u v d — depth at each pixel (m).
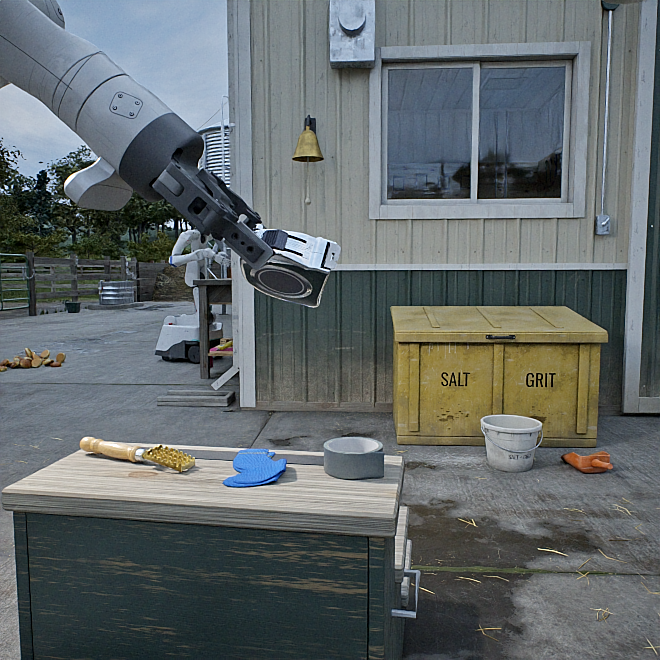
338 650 0.856
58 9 0.551
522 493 2.533
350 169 3.887
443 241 3.880
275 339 4.029
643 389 3.830
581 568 1.894
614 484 2.636
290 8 3.816
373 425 3.657
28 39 0.495
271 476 0.944
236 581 0.872
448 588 1.777
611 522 2.239
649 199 3.717
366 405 4.015
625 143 3.763
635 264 3.741
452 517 2.288
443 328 3.177
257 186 3.937
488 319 3.348
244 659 0.882
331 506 0.849
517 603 1.696
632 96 3.724
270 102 3.880
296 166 3.911
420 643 1.515
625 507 2.380
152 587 0.896
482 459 2.990
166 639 0.901
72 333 9.188
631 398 3.820
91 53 0.511
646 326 3.791
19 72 0.507
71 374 5.509
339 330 3.976
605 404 3.925
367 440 1.031
